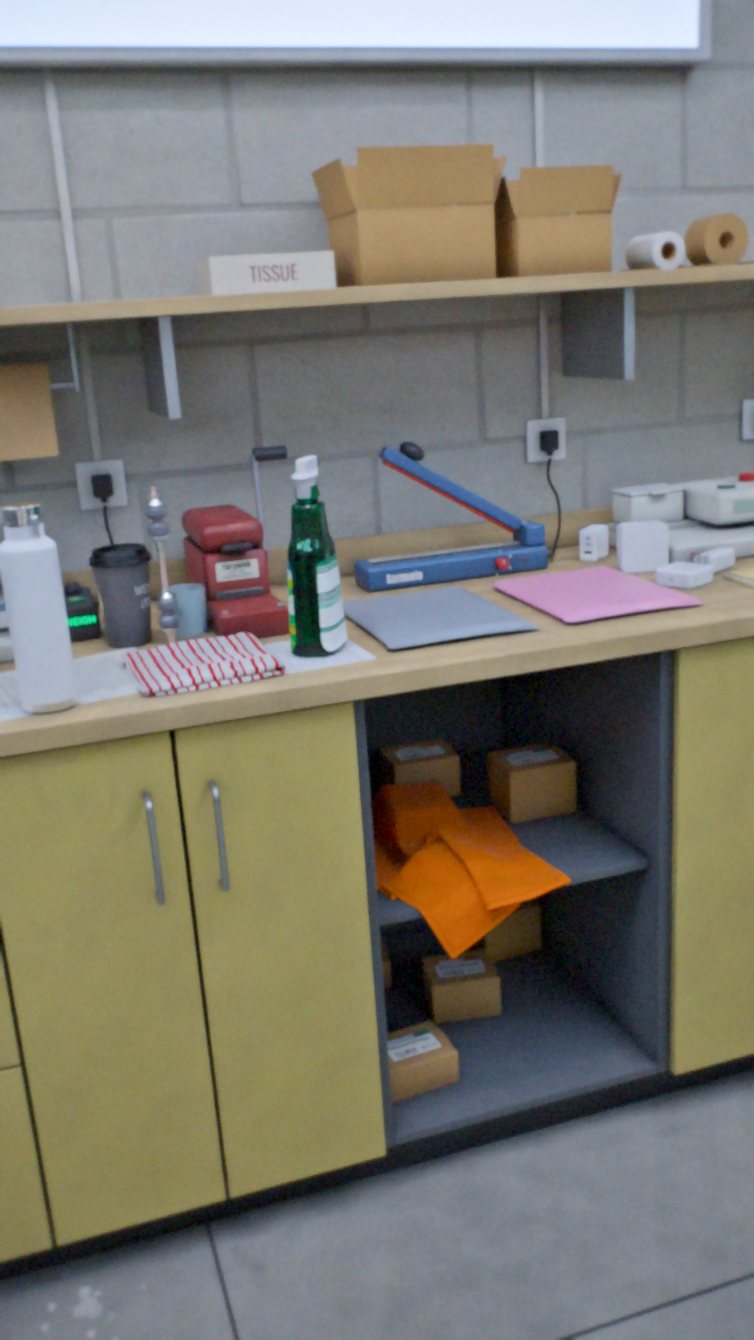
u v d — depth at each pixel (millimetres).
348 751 1667
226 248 2074
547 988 2274
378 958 1795
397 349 2216
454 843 1930
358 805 1694
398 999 2270
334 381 2194
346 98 2071
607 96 2217
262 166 2056
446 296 1930
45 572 1506
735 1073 2155
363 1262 1782
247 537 1930
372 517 2287
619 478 2432
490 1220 1848
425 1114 1938
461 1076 2029
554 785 2115
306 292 1858
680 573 1989
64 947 1610
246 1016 1726
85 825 1575
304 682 1615
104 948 1629
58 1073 1656
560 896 2320
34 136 1935
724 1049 2037
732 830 1919
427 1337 1644
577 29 2111
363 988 1777
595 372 2198
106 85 1949
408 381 2238
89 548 2134
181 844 1625
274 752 1633
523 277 1963
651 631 1757
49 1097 1661
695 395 2436
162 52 1916
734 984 2006
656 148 2273
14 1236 1701
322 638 1713
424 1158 1983
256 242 2087
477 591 2075
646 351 2376
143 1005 1670
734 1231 1795
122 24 1883
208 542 1914
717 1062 2040
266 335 2135
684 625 1774
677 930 1937
